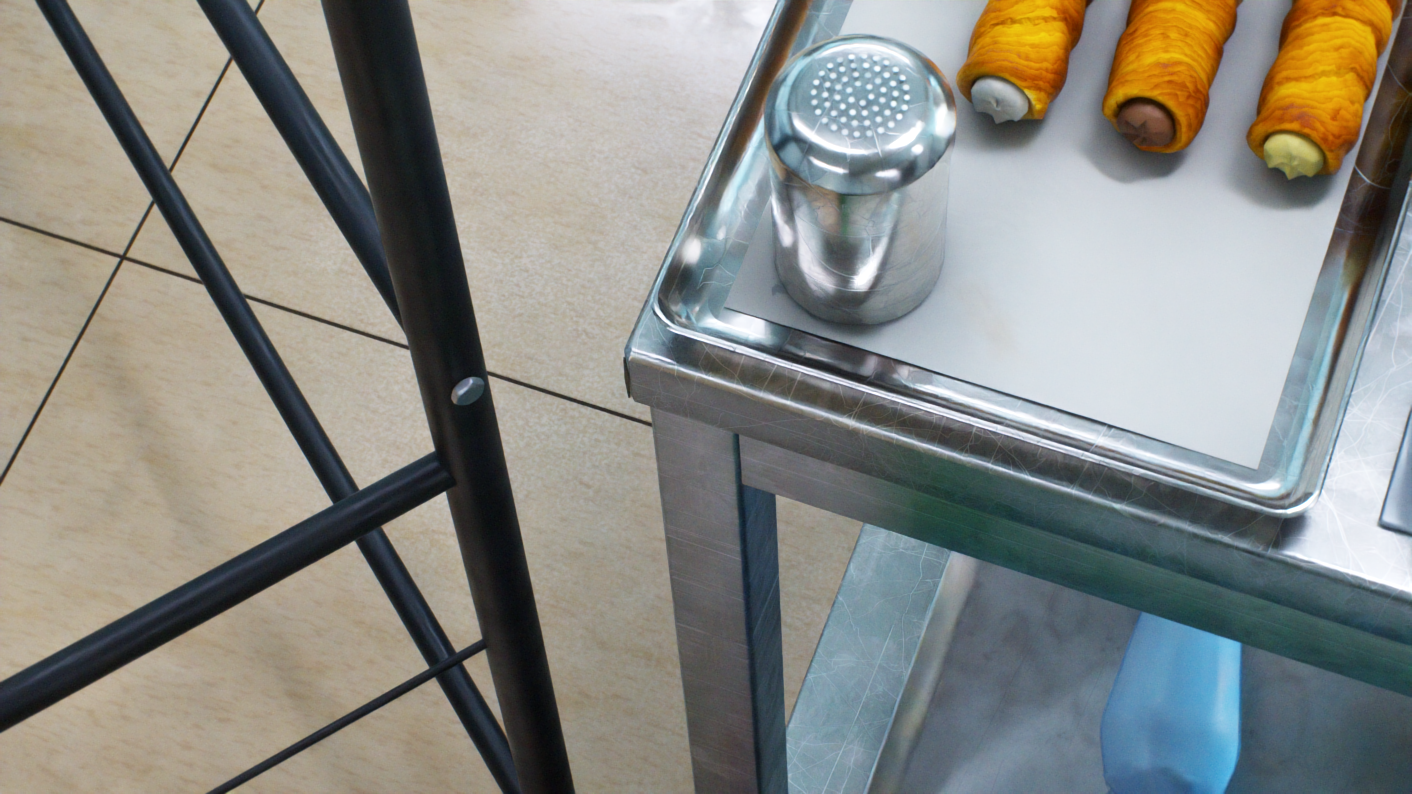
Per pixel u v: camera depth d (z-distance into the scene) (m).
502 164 2.207
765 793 1.515
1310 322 1.128
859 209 1.056
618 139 2.215
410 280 1.124
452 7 2.281
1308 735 1.742
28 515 2.075
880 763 1.727
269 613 2.031
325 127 1.258
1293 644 1.154
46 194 2.208
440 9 2.280
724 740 1.458
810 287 1.117
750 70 1.176
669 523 1.267
